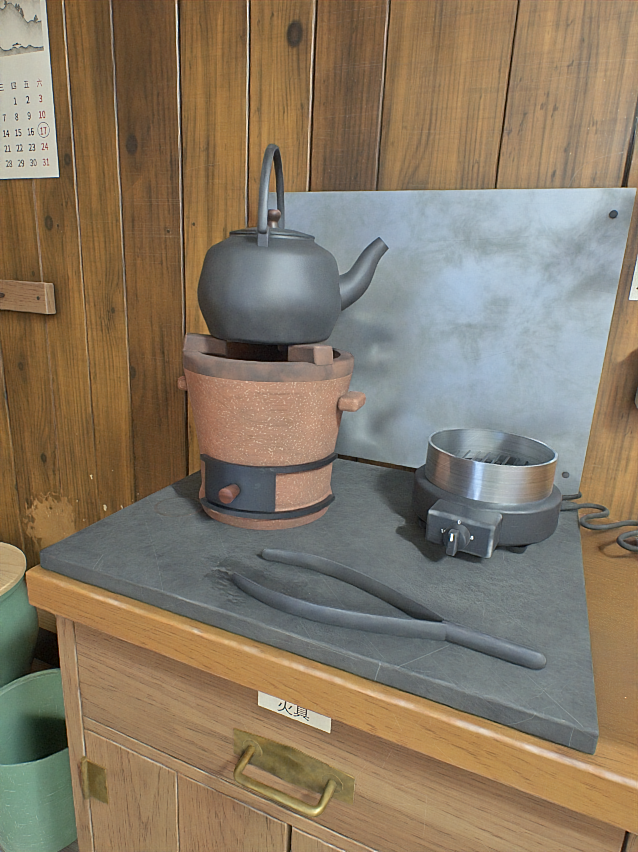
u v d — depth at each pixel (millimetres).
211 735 512
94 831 631
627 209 644
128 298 1005
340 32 751
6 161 1042
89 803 624
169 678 517
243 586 480
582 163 675
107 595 502
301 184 825
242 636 455
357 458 899
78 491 1183
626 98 642
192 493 692
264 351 710
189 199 907
